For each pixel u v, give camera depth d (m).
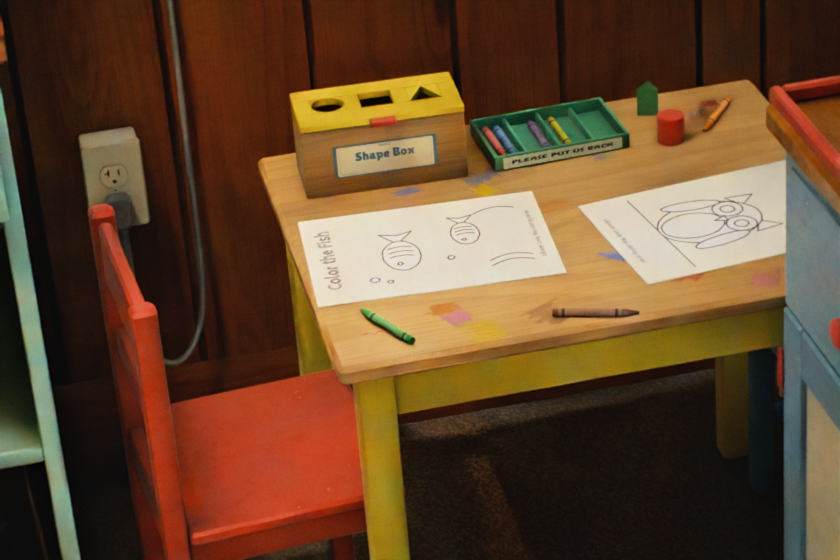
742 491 3.196
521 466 3.285
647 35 3.205
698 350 2.644
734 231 2.716
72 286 3.198
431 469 3.294
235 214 3.198
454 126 2.848
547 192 2.834
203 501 2.746
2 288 2.961
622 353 2.624
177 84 3.080
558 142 2.909
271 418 2.887
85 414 3.281
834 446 2.379
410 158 2.858
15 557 2.920
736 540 3.103
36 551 2.998
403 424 3.397
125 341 2.798
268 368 3.309
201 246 3.186
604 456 3.291
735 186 2.809
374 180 2.864
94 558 3.172
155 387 2.599
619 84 3.230
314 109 2.905
